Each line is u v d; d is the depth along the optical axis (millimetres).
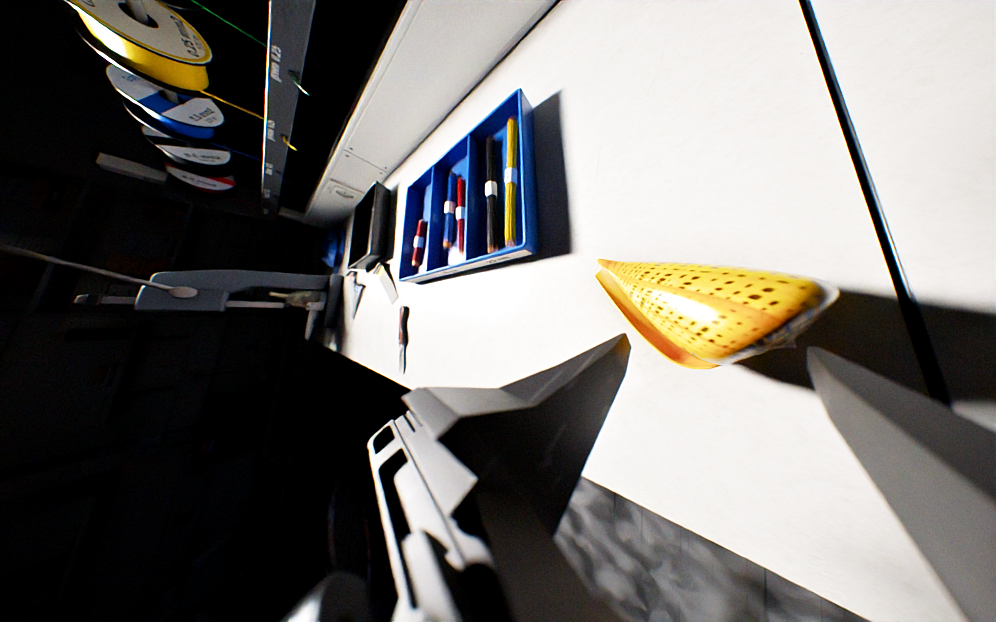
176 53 258
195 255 1725
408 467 59
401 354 300
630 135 146
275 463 1721
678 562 143
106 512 1370
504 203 212
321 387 2230
